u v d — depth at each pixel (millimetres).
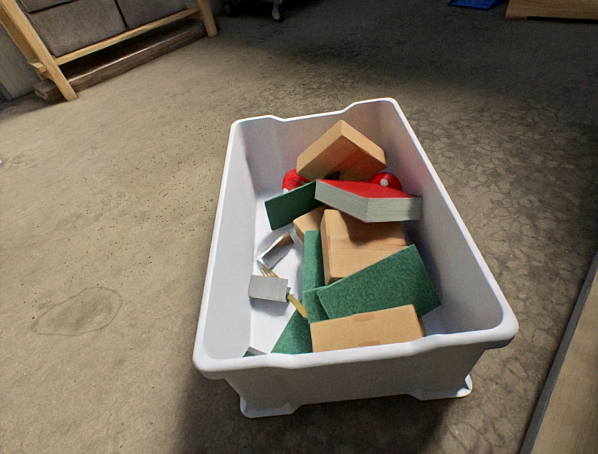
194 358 415
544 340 589
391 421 535
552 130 994
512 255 717
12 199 1121
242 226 730
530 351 580
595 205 780
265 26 2088
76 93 1722
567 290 647
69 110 1581
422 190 647
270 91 1429
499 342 388
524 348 585
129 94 1619
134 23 1835
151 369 648
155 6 1879
